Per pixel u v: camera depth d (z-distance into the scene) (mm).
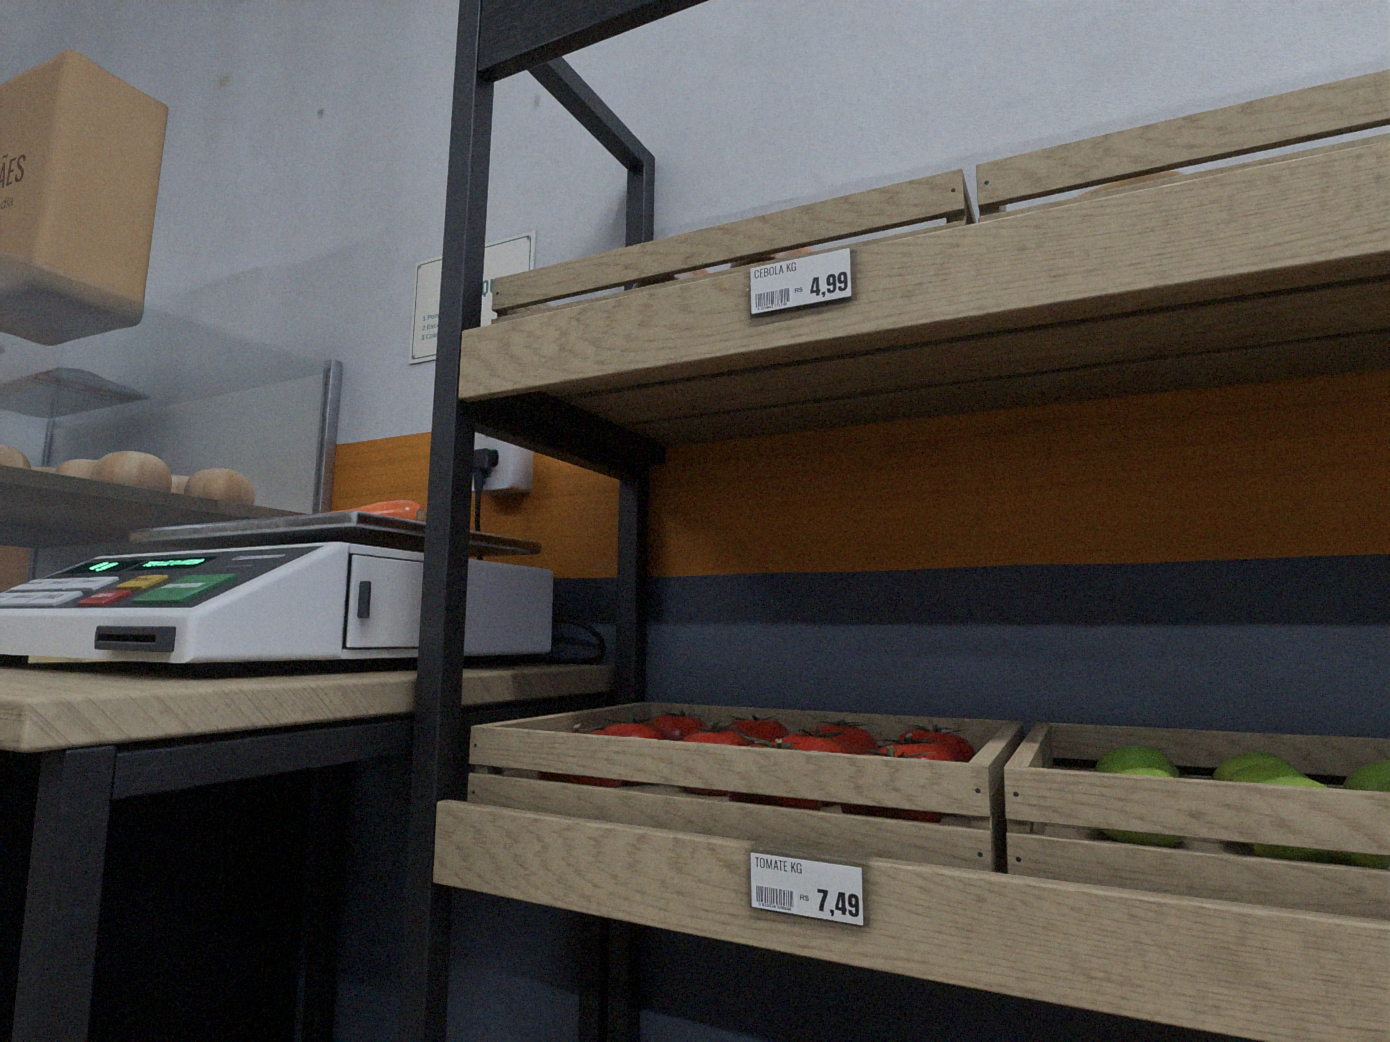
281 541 783
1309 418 631
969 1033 681
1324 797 372
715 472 865
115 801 859
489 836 553
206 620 532
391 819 1006
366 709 573
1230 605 639
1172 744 621
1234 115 428
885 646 758
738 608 832
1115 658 671
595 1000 809
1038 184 471
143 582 622
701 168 927
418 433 1076
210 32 1466
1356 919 345
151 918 884
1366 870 362
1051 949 392
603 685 850
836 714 743
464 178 653
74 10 1747
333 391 1146
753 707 787
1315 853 389
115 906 852
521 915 900
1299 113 414
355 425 1135
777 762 495
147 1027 872
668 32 977
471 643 759
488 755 593
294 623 591
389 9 1233
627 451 827
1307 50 665
